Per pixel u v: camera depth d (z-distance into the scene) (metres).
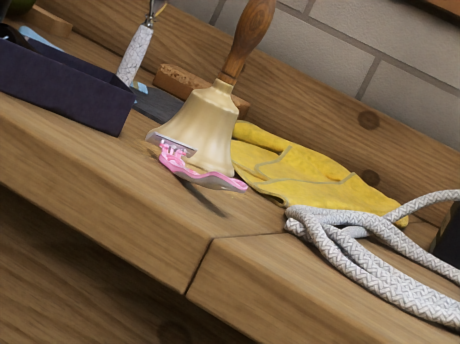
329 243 0.766
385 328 0.658
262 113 1.347
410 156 1.276
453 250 0.959
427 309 0.726
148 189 0.718
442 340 0.702
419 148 1.272
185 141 0.889
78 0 1.445
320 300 0.650
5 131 0.732
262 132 1.133
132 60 0.954
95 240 0.707
